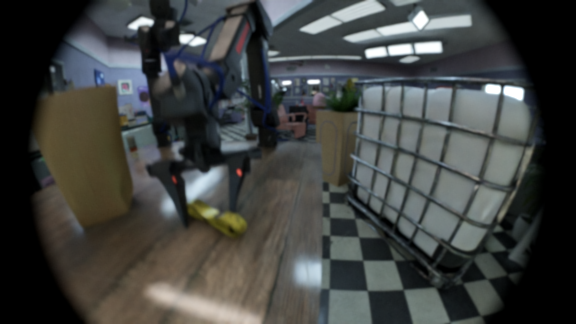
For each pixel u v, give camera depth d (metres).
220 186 0.300
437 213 0.751
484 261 0.743
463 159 0.593
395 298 0.722
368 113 1.200
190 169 0.218
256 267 0.145
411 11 2.383
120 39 2.616
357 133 1.346
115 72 2.766
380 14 2.855
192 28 3.347
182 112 0.146
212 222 0.193
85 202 0.160
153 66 0.529
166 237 0.174
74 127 0.138
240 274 0.137
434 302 0.630
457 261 0.631
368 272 0.923
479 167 0.520
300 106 4.543
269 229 0.196
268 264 0.149
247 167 0.242
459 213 0.606
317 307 0.107
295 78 8.786
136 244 0.155
